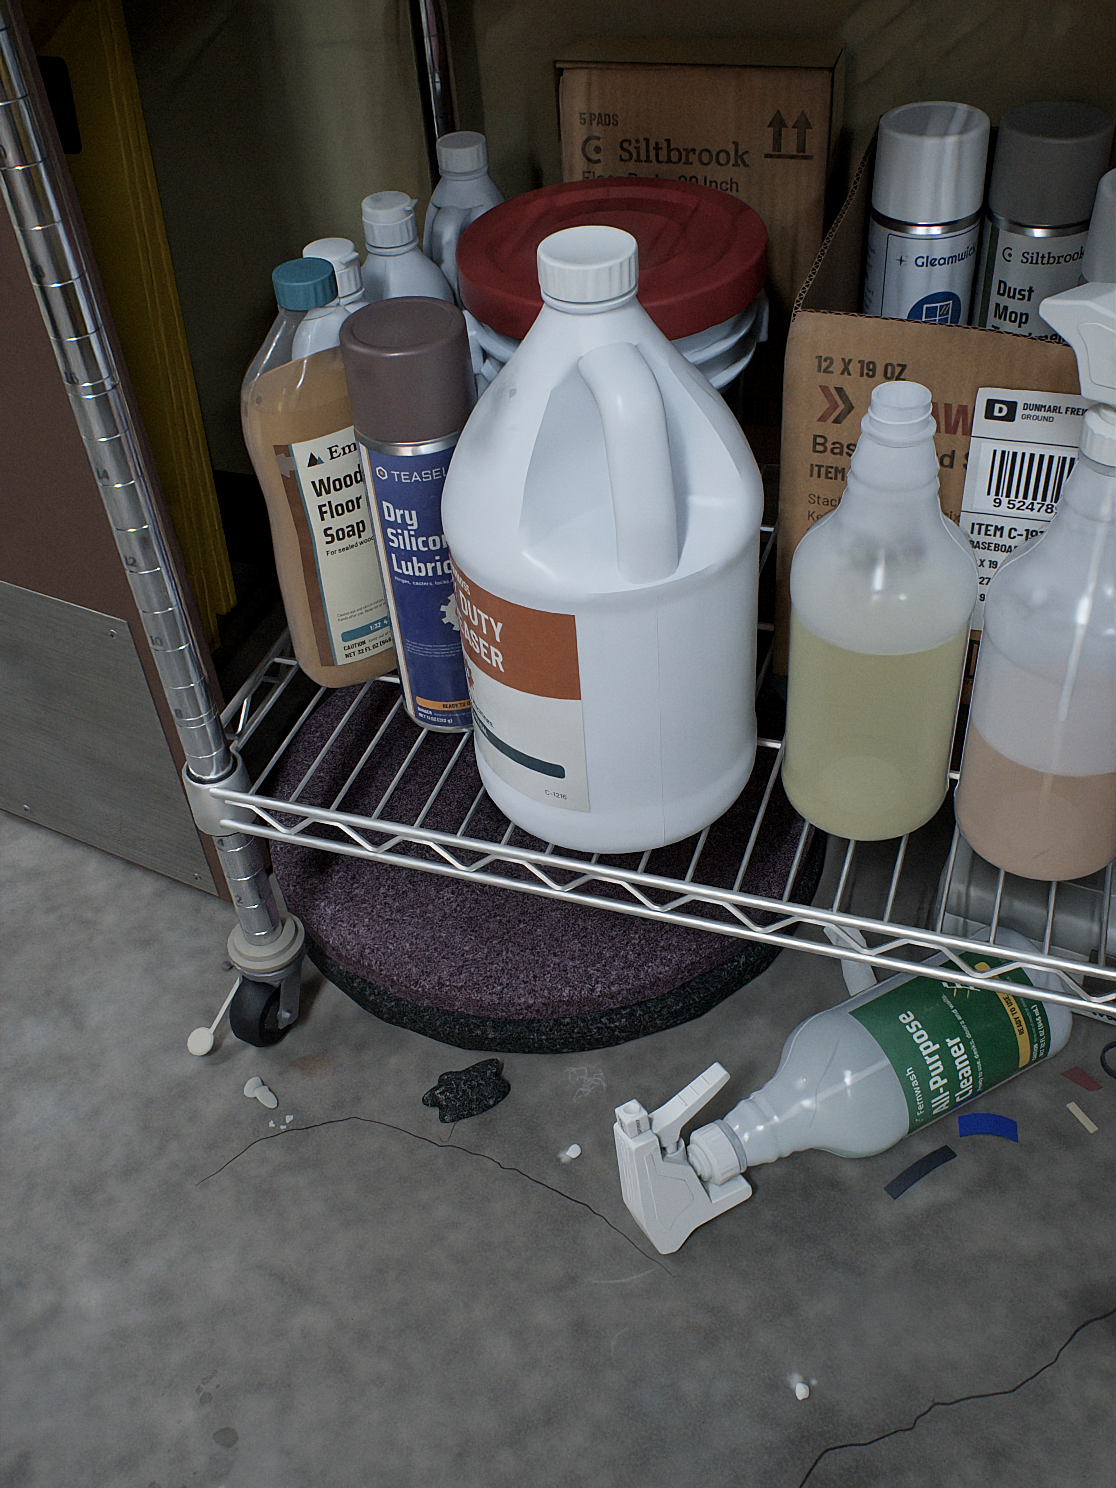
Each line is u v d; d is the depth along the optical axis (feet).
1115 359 1.895
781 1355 2.618
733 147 2.933
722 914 3.175
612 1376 2.611
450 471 2.258
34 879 3.627
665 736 2.333
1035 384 2.283
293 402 2.521
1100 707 2.139
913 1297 2.681
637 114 2.946
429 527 2.475
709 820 2.511
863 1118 2.728
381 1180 2.936
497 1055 3.141
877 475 2.110
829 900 3.399
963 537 2.235
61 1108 3.118
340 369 2.598
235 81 3.529
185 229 3.855
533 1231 2.831
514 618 2.207
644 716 2.293
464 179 3.048
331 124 3.521
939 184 2.738
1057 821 2.493
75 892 3.585
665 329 2.540
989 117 3.029
